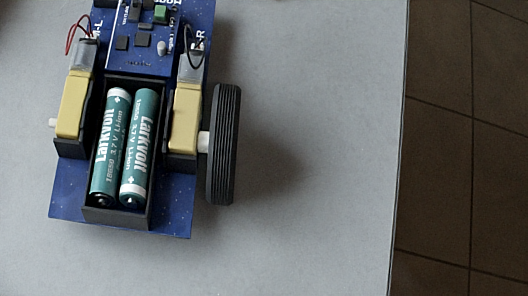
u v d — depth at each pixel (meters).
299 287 0.376
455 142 1.338
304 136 0.420
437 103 1.377
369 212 0.402
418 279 1.195
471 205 1.279
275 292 0.373
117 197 0.366
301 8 0.467
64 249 0.369
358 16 0.470
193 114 0.369
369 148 0.422
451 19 1.491
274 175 0.406
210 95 0.426
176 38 0.403
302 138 0.420
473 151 1.334
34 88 0.415
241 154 0.410
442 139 1.338
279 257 0.383
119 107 0.371
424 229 1.242
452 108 1.376
